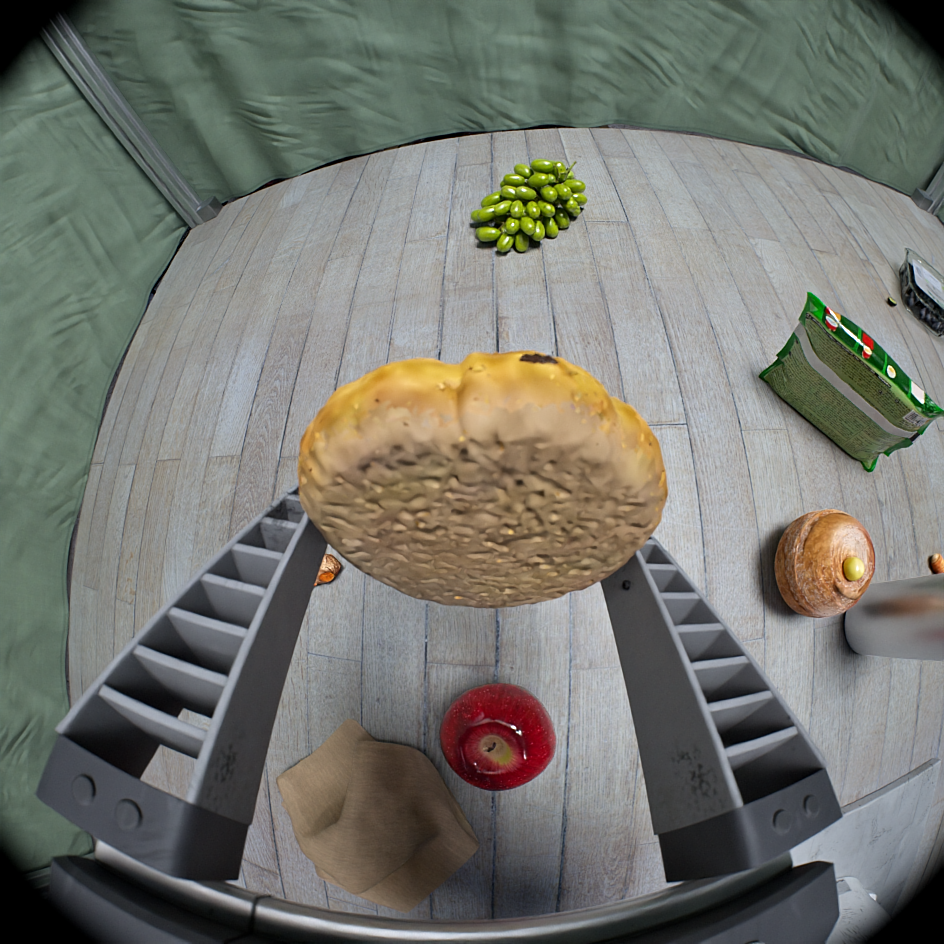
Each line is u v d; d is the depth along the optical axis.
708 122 0.451
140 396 0.454
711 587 0.273
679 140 0.471
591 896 0.192
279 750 0.274
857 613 0.216
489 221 0.438
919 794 0.127
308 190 0.549
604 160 0.462
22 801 0.149
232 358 0.433
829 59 0.237
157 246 0.538
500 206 0.378
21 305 0.284
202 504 0.370
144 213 0.487
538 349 0.364
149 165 0.436
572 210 0.384
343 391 0.068
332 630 0.307
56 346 0.366
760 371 0.323
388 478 0.068
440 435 0.061
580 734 0.252
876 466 0.270
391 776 0.236
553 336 0.367
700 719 0.056
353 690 0.288
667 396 0.330
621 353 0.350
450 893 0.210
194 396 0.425
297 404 0.388
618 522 0.077
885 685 0.201
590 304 0.374
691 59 0.346
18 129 0.156
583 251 0.400
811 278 0.349
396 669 0.290
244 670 0.052
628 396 0.336
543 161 0.356
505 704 0.207
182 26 0.236
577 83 0.424
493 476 0.067
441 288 0.409
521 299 0.387
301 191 0.553
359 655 0.297
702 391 0.326
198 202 0.573
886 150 0.329
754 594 0.263
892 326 0.311
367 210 0.489
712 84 0.377
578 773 0.241
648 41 0.333
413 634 0.298
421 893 0.191
